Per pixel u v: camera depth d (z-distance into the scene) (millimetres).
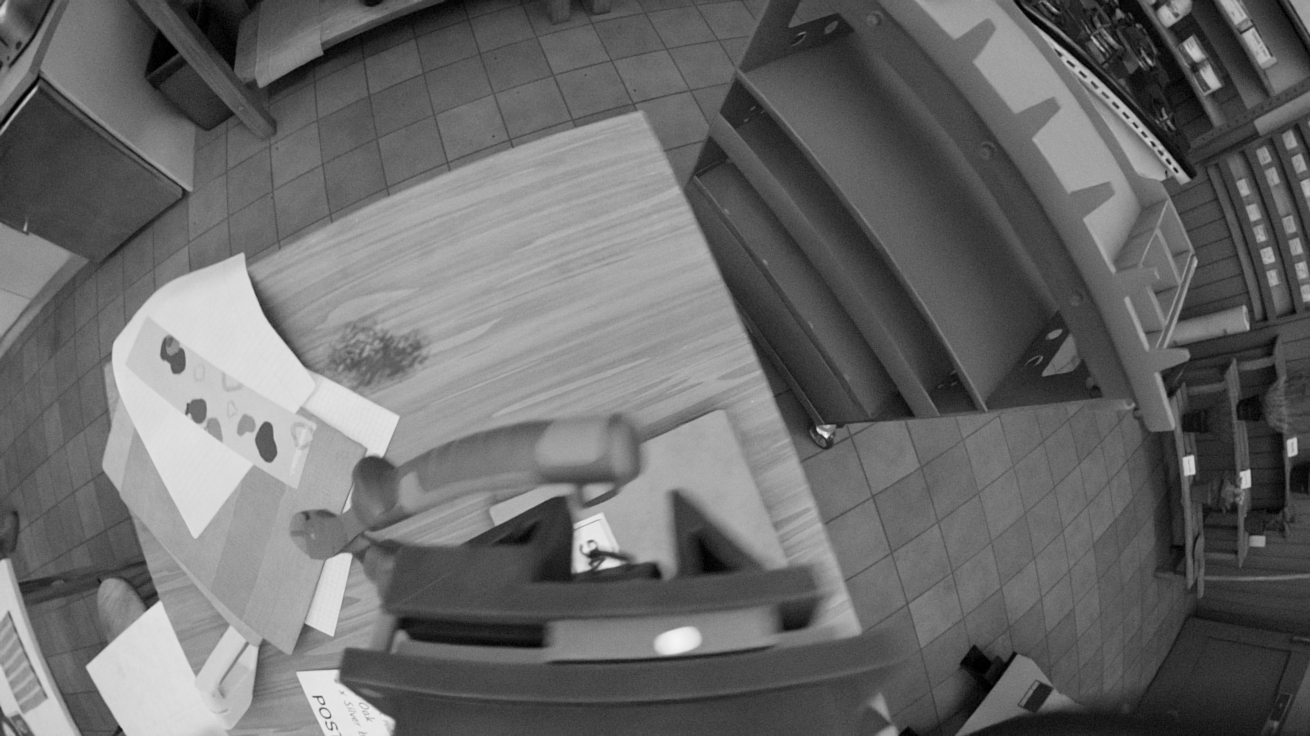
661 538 383
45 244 759
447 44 1387
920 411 822
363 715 331
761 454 419
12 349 899
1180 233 453
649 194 434
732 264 1142
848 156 706
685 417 414
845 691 78
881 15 407
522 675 73
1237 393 1150
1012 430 1512
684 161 1444
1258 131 851
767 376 1395
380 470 169
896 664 72
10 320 784
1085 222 308
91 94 581
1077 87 494
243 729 302
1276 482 1123
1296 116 603
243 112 1075
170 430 328
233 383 346
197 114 1102
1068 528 1514
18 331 906
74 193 722
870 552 1376
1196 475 1415
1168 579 1495
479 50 1400
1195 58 889
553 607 84
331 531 178
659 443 392
